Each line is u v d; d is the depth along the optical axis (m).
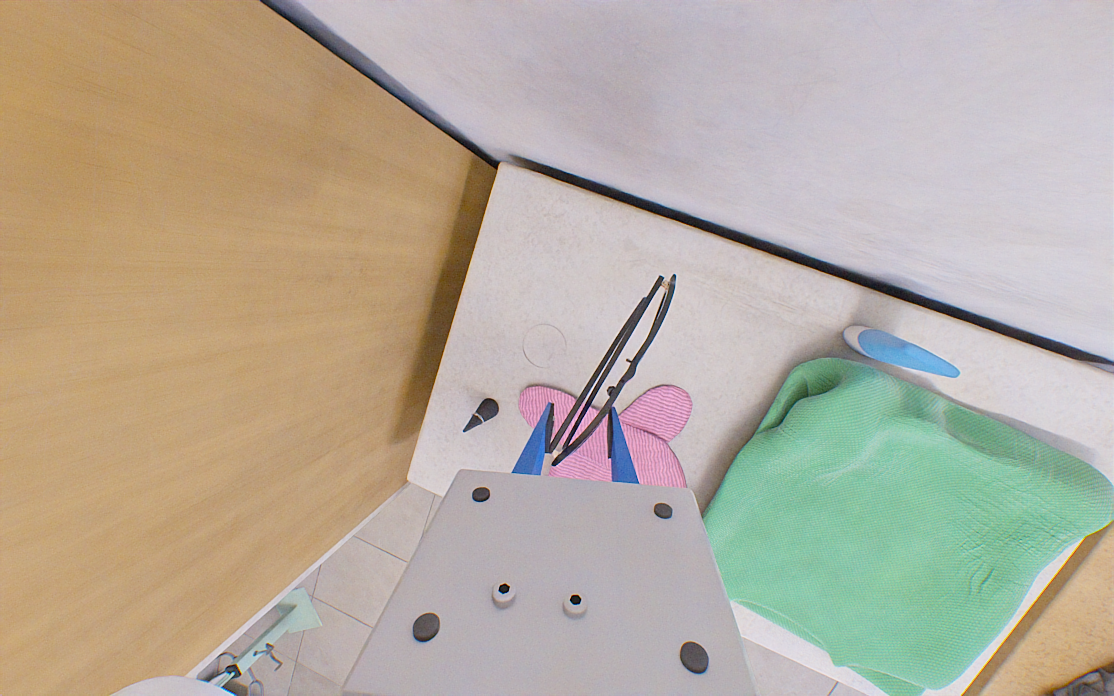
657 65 0.168
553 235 0.476
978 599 0.423
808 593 0.480
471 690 0.084
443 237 0.517
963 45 0.104
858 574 0.462
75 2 0.165
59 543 0.234
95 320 0.210
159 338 0.243
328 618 1.861
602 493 0.143
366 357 0.456
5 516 0.206
